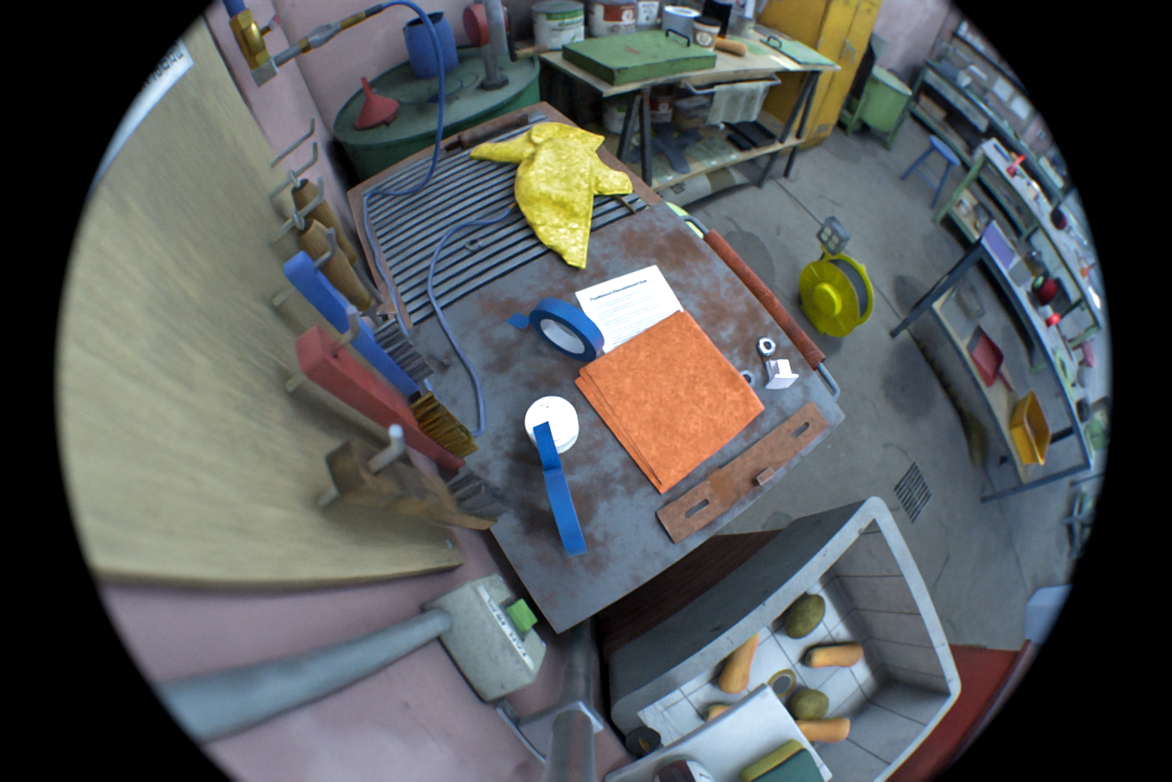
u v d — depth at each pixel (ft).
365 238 2.019
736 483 1.500
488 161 2.217
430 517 0.822
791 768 0.636
